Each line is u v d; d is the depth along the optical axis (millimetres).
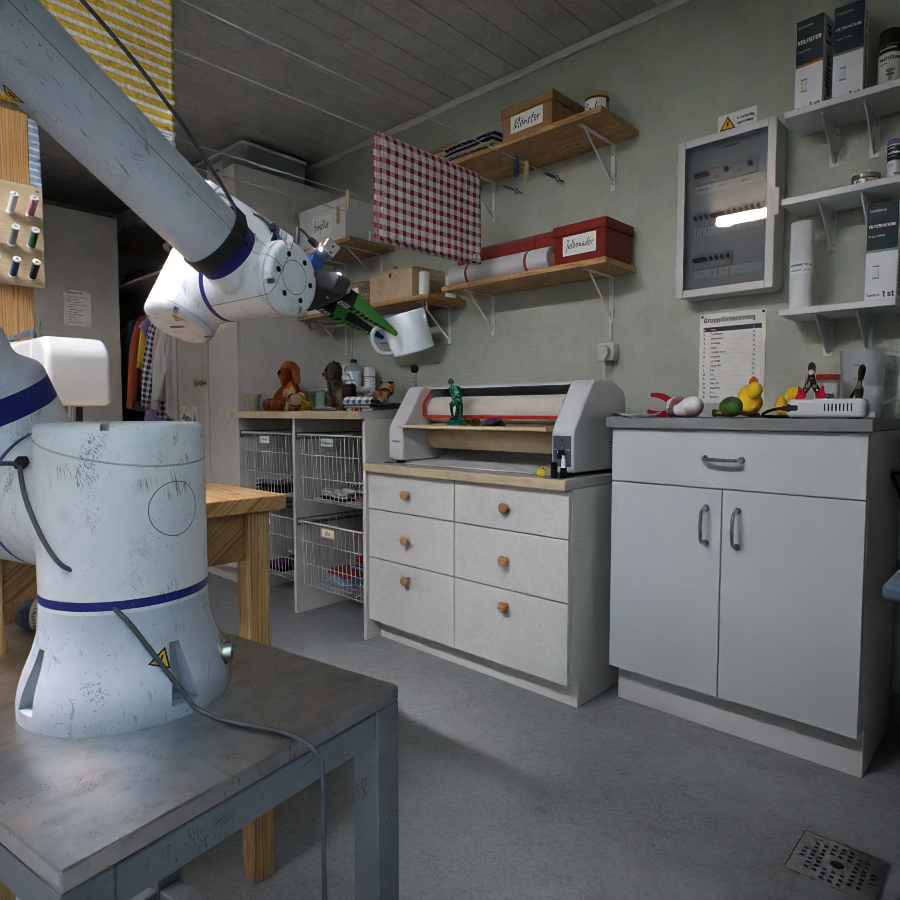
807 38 1797
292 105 2927
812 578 1564
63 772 522
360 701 651
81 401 1133
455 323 2927
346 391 2751
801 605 1583
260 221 983
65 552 589
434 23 2310
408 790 1513
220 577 3473
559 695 1980
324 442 2657
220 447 3315
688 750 1694
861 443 1482
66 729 576
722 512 1707
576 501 1886
